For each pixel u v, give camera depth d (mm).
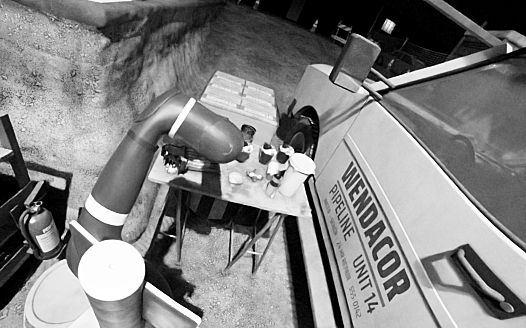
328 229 1479
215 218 1818
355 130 1497
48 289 827
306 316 1524
